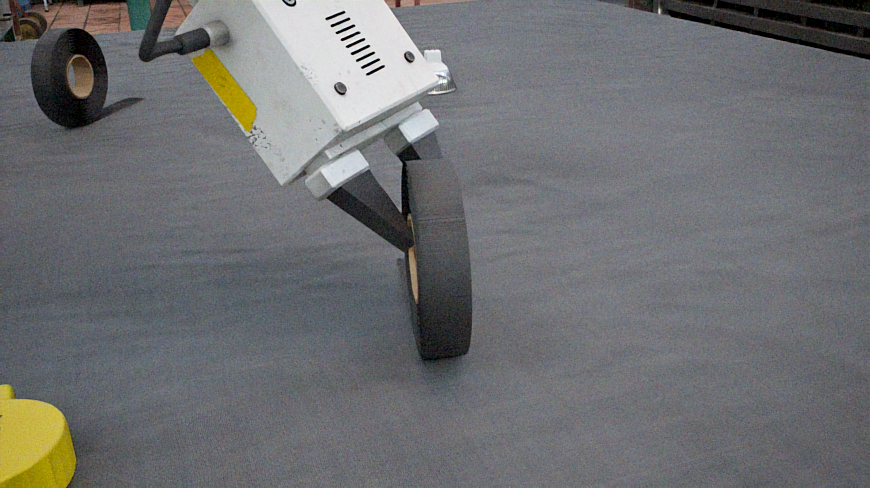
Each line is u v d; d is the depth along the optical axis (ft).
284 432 1.159
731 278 1.539
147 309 1.514
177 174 2.223
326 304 1.506
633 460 1.076
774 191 1.940
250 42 1.252
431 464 1.084
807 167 2.083
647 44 3.624
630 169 2.121
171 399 1.244
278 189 2.083
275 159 1.327
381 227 1.320
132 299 1.553
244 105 1.313
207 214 1.942
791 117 2.499
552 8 4.693
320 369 1.305
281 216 1.913
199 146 2.455
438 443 1.123
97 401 1.247
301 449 1.123
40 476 1.022
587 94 2.851
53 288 1.610
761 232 1.726
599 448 1.100
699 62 3.250
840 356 1.283
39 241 1.830
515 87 2.985
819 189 1.940
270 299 1.532
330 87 1.237
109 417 1.208
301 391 1.251
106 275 1.655
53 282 1.635
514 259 1.651
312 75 1.224
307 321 1.450
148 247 1.776
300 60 1.221
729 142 2.296
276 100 1.272
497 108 2.726
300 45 1.233
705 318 1.407
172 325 1.455
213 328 1.440
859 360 1.270
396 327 1.418
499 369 1.286
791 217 1.793
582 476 1.051
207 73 1.328
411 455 1.102
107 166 2.311
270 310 1.492
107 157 2.389
